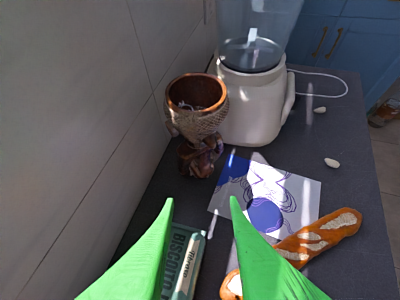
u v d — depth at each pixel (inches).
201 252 11.21
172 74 15.67
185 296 9.97
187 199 14.86
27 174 6.71
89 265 11.10
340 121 18.11
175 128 10.64
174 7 13.54
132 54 10.46
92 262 11.30
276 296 3.03
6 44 5.42
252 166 16.06
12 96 5.80
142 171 14.59
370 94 45.58
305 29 39.97
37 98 6.45
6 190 6.23
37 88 6.38
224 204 14.47
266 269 3.42
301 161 16.07
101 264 12.22
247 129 15.43
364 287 11.43
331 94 20.08
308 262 12.20
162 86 14.53
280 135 17.62
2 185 6.09
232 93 13.82
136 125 12.41
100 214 10.98
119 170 11.76
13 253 6.91
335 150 16.46
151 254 3.84
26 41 5.83
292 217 13.70
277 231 13.26
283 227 13.37
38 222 7.51
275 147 16.95
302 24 39.23
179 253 11.06
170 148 17.51
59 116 7.32
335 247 12.57
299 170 15.64
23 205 6.83
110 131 10.20
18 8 5.50
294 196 14.50
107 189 11.07
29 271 7.66
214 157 15.19
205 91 11.37
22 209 6.83
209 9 19.53
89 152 9.15
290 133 17.68
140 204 14.85
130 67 10.55
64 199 8.40
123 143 11.53
